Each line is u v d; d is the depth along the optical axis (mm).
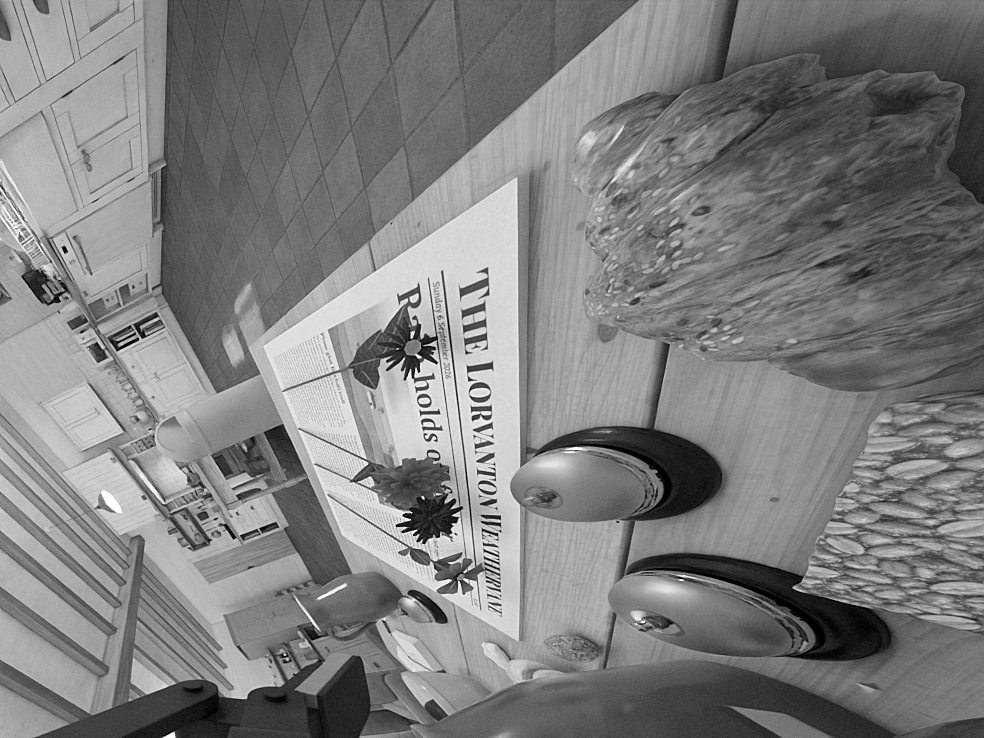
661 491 165
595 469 175
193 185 1668
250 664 5572
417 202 197
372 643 4401
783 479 139
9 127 1245
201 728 67
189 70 1220
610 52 115
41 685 1838
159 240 2518
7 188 1714
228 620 6079
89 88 1234
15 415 4323
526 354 194
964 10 75
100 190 1734
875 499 115
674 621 177
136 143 1553
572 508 189
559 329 175
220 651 6160
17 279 2940
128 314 3398
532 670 339
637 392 163
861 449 119
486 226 170
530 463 205
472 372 226
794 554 150
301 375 444
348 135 868
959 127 82
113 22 1075
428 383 265
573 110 129
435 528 317
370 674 2350
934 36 79
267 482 4617
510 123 146
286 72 911
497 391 219
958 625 116
